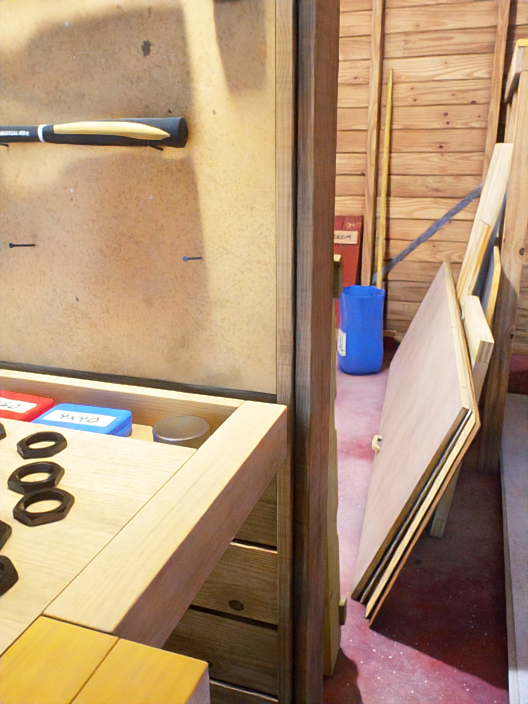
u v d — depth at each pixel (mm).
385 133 3386
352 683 1364
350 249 3552
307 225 743
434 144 3382
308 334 784
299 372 804
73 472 627
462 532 1890
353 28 3344
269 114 713
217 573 959
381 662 1418
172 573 504
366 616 1547
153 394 823
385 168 3413
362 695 1334
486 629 1511
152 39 732
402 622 1536
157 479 612
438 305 2542
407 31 3265
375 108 3335
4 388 904
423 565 1744
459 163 3369
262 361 810
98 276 855
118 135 751
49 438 693
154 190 789
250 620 971
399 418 2177
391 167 3490
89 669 390
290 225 740
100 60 761
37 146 826
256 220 756
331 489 1171
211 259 791
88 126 761
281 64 689
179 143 731
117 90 765
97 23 748
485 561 1758
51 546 510
